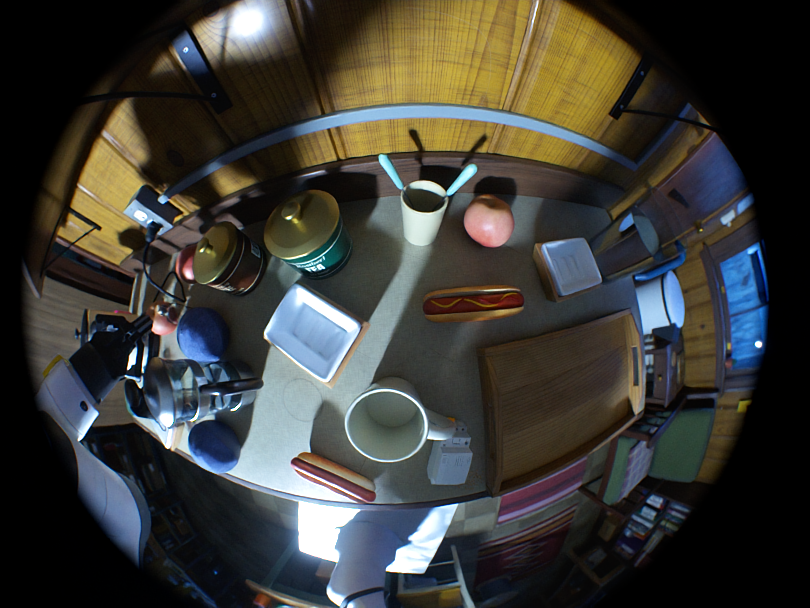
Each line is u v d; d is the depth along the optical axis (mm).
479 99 170
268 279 317
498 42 84
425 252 313
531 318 280
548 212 325
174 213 247
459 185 203
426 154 260
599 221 319
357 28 80
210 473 929
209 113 123
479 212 249
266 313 303
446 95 170
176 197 226
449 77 143
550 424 229
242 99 127
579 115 144
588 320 271
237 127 164
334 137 228
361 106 183
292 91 142
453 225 323
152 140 99
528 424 234
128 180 120
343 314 245
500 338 277
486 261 305
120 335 121
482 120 193
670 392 413
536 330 275
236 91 112
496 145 245
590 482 759
